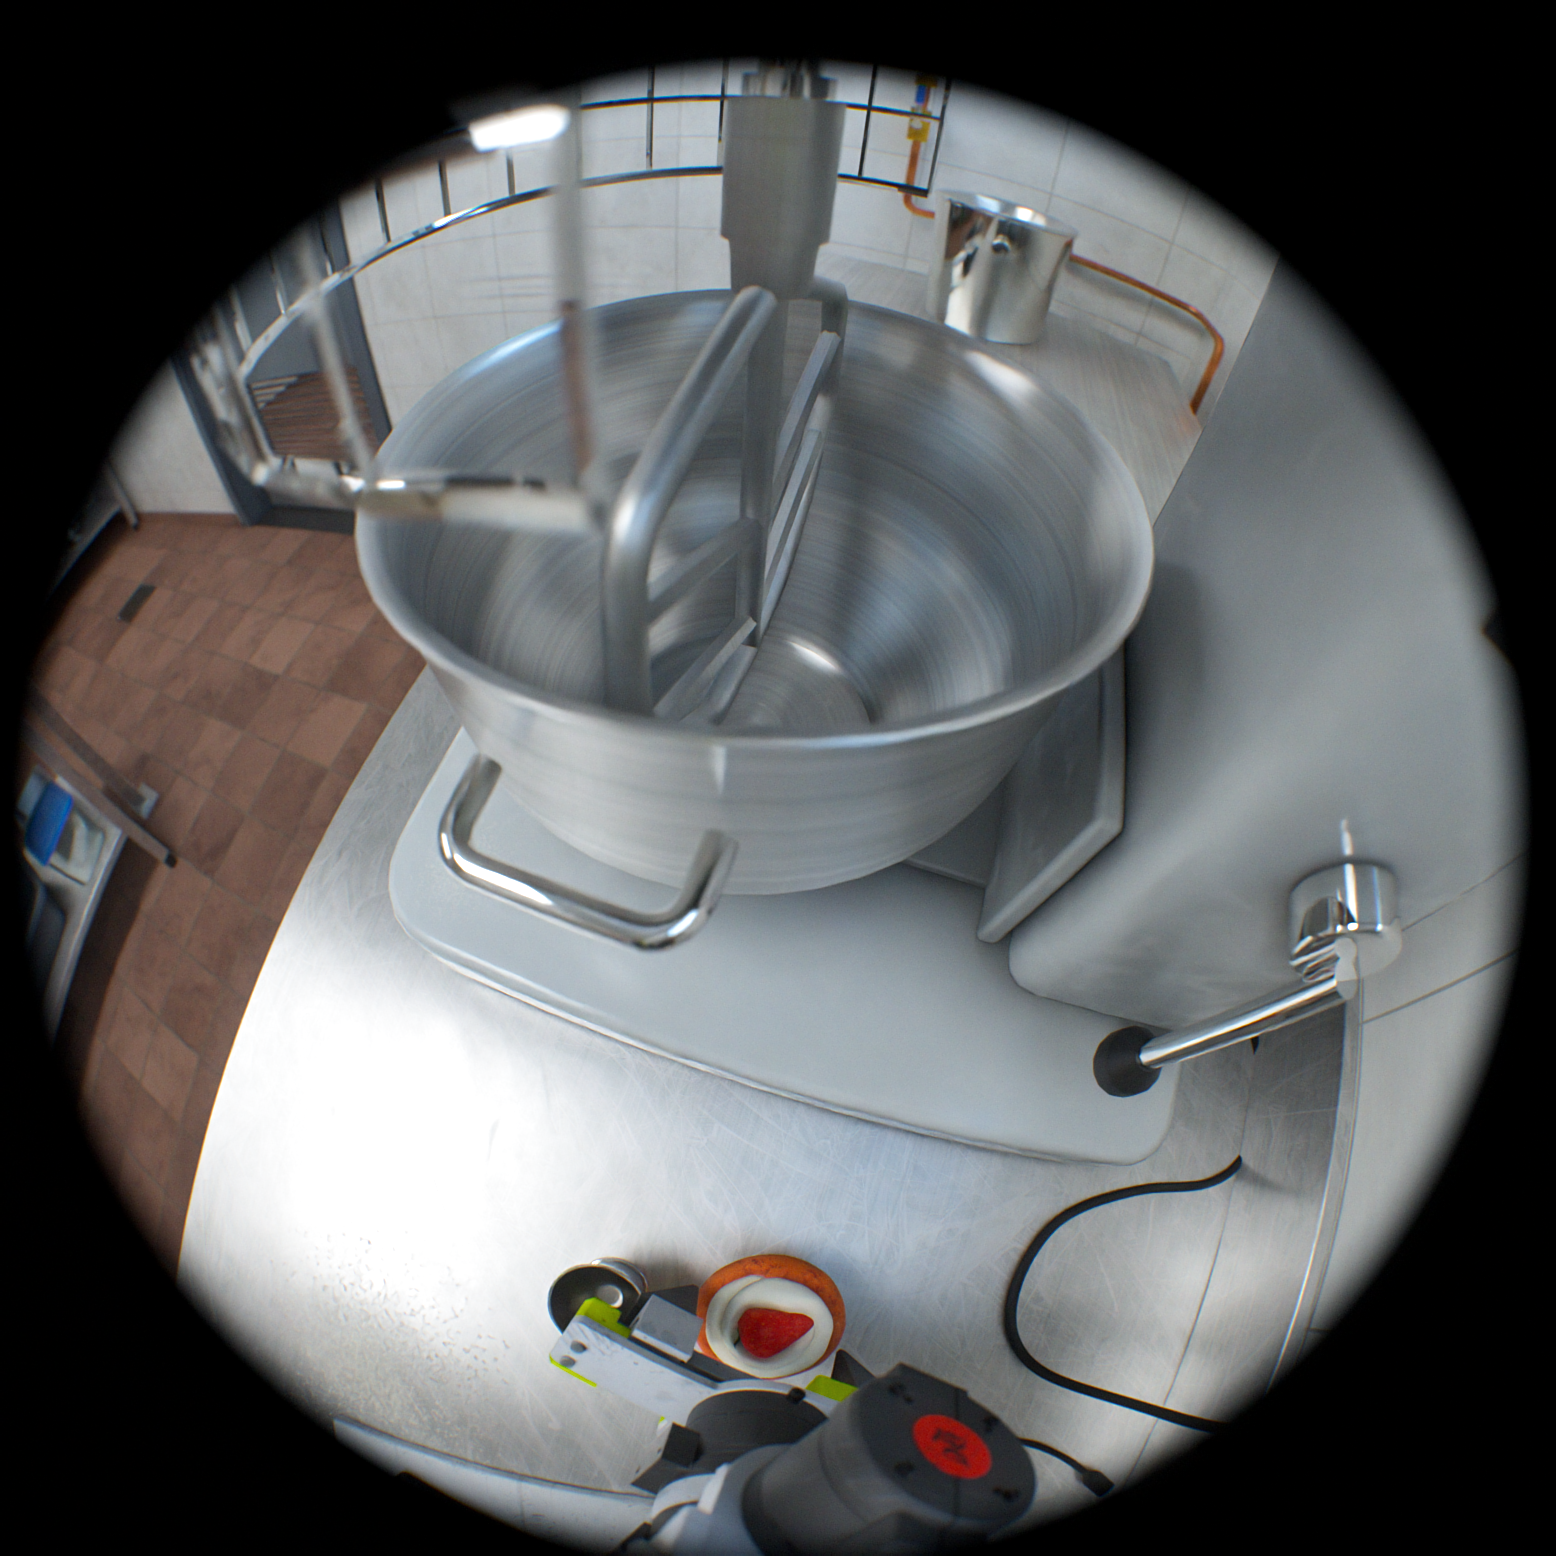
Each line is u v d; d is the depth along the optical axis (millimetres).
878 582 368
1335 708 119
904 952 343
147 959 1146
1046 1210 334
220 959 1185
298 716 1495
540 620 328
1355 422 99
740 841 194
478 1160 329
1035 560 277
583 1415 260
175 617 1661
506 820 361
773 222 126
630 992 325
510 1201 320
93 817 1073
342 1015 357
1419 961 251
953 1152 351
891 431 311
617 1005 321
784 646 407
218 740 1446
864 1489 80
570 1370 179
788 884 230
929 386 277
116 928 1163
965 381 262
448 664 142
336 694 1532
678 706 220
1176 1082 316
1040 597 276
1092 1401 267
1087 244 664
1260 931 199
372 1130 327
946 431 291
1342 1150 253
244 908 1250
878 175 673
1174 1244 319
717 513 368
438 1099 343
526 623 321
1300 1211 255
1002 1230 329
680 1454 136
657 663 395
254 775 1407
